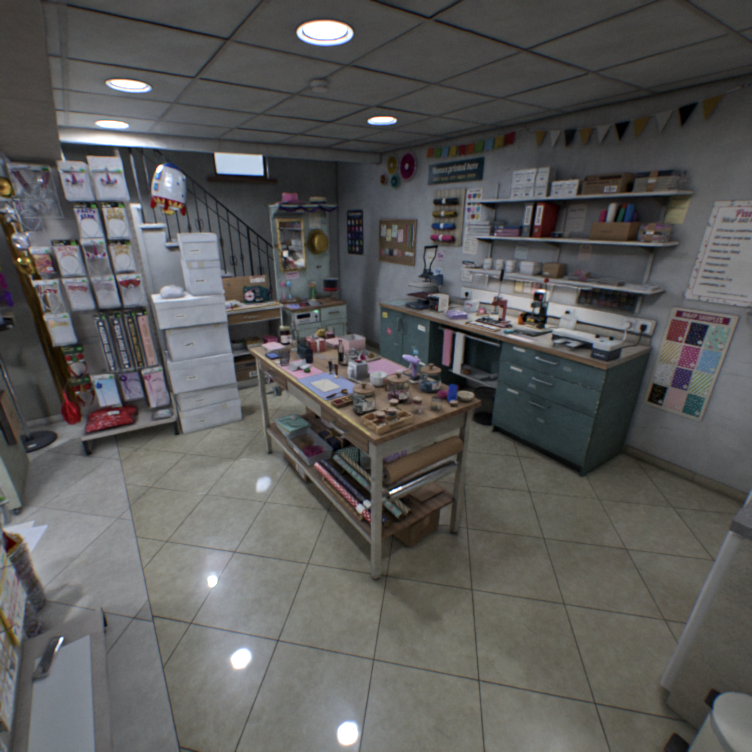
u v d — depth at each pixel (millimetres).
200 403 3600
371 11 1478
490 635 1854
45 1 1376
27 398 3671
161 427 3732
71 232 3046
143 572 2209
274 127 3398
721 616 1355
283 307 4663
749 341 2467
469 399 2065
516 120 3248
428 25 1603
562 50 1862
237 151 3984
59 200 2951
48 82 1203
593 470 3030
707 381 2679
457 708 1582
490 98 2618
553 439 3056
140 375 3620
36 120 1663
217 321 3401
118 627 1912
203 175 4808
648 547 2329
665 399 2910
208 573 2196
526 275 3380
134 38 1679
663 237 2598
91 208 2977
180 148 3713
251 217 5269
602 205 2977
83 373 3400
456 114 3022
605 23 1599
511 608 1980
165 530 2502
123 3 1407
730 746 1175
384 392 2211
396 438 1881
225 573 2194
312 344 2841
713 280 2541
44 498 2802
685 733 1497
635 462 3120
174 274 4130
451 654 1776
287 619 1940
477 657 1764
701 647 1429
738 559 1279
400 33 1661
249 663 1751
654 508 2634
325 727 1528
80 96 2469
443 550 2326
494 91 2469
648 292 2642
